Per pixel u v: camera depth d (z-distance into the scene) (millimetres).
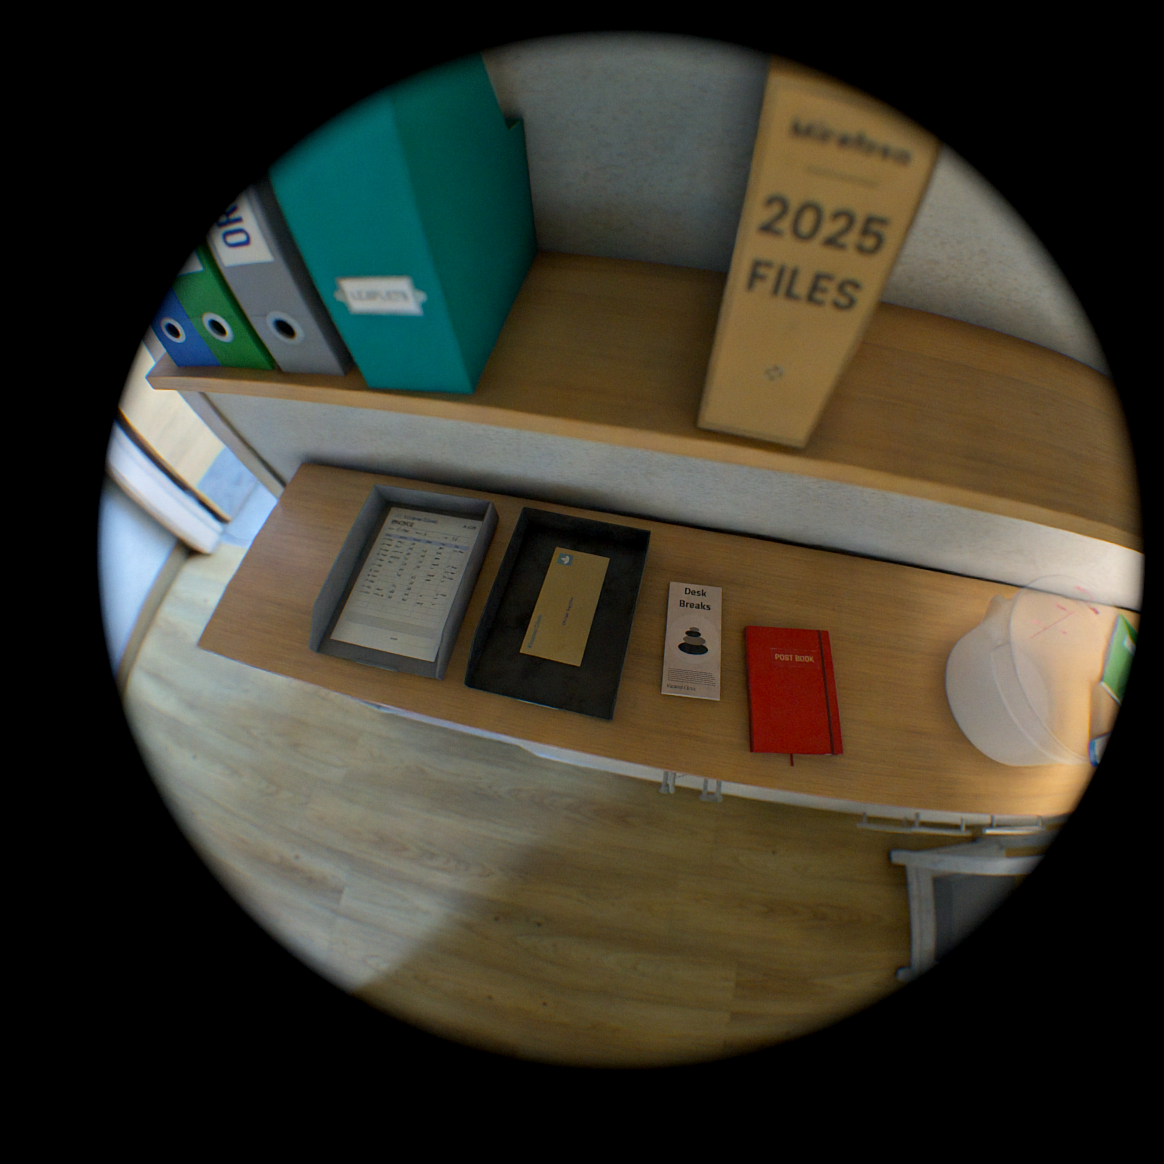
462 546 894
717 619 828
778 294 259
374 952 1209
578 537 912
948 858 1092
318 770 1478
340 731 1548
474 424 810
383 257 280
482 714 749
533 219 470
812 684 762
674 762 719
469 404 381
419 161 240
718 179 411
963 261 417
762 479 790
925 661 805
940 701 768
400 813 1427
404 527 913
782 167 201
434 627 811
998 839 1263
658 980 1212
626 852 1395
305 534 912
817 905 1314
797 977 1207
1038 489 352
